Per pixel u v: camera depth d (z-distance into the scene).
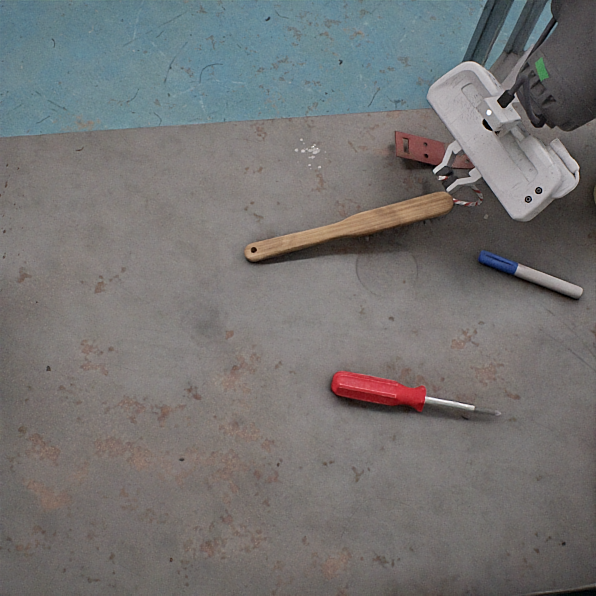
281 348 1.006
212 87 2.214
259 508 0.930
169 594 0.888
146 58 2.234
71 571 0.889
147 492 0.927
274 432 0.965
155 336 1.000
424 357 1.016
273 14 2.326
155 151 1.100
